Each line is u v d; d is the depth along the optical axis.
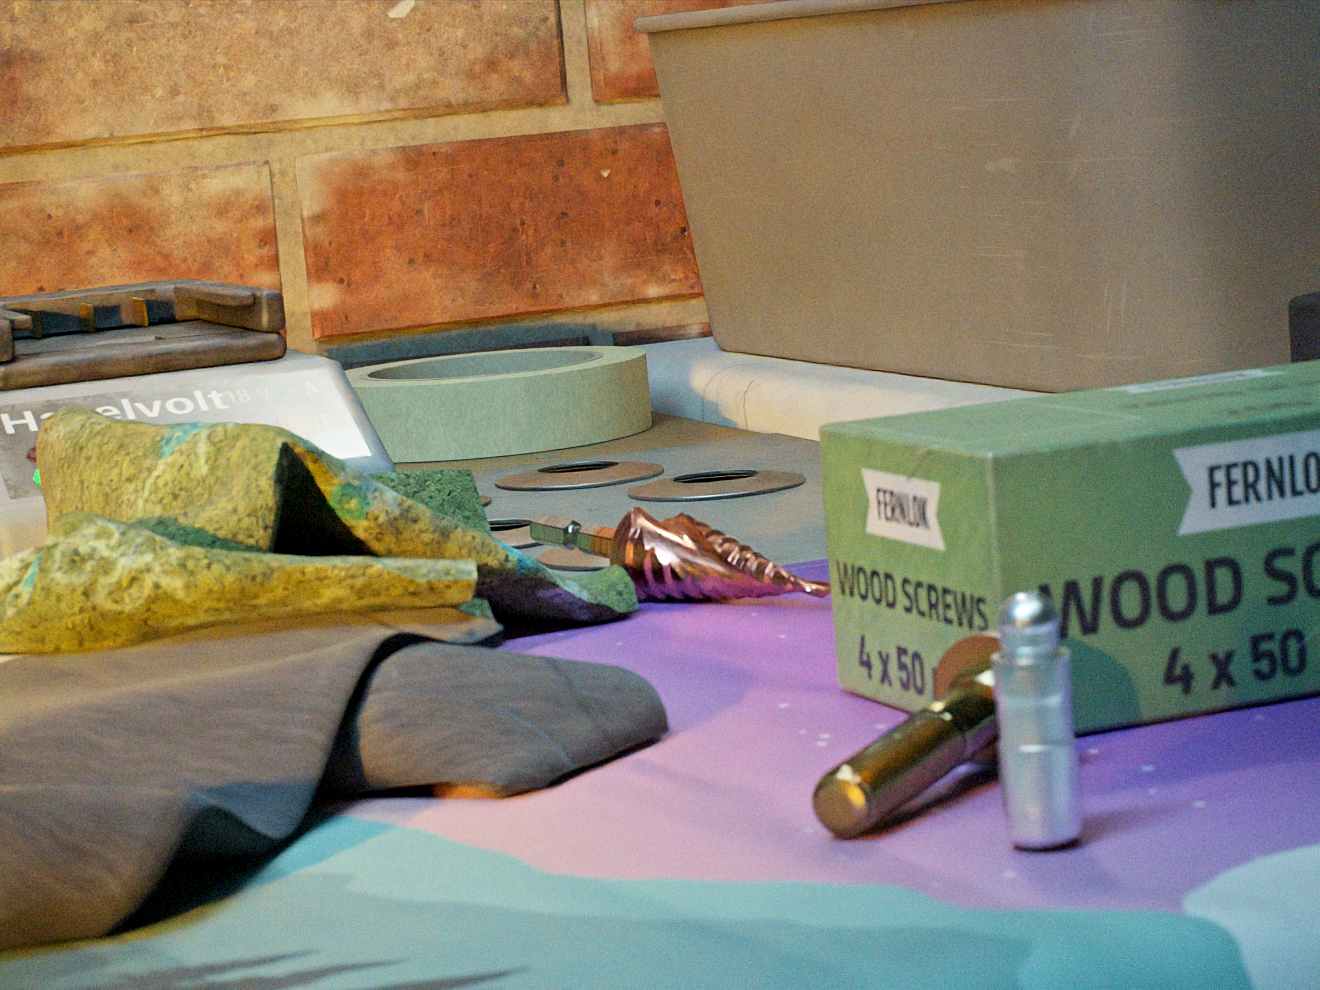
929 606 0.596
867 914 0.475
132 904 0.494
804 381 1.074
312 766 0.563
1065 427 0.594
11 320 0.828
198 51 1.185
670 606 0.754
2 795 0.494
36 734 0.566
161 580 0.633
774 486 0.938
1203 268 0.910
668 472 1.002
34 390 0.823
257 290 0.852
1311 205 0.917
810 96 1.068
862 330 1.072
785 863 0.509
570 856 0.525
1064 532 0.574
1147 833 0.508
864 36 1.021
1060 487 0.573
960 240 0.992
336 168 1.207
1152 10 0.892
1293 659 0.593
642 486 0.958
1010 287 0.969
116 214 1.181
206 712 0.572
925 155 1.001
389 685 0.582
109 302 0.905
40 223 1.172
